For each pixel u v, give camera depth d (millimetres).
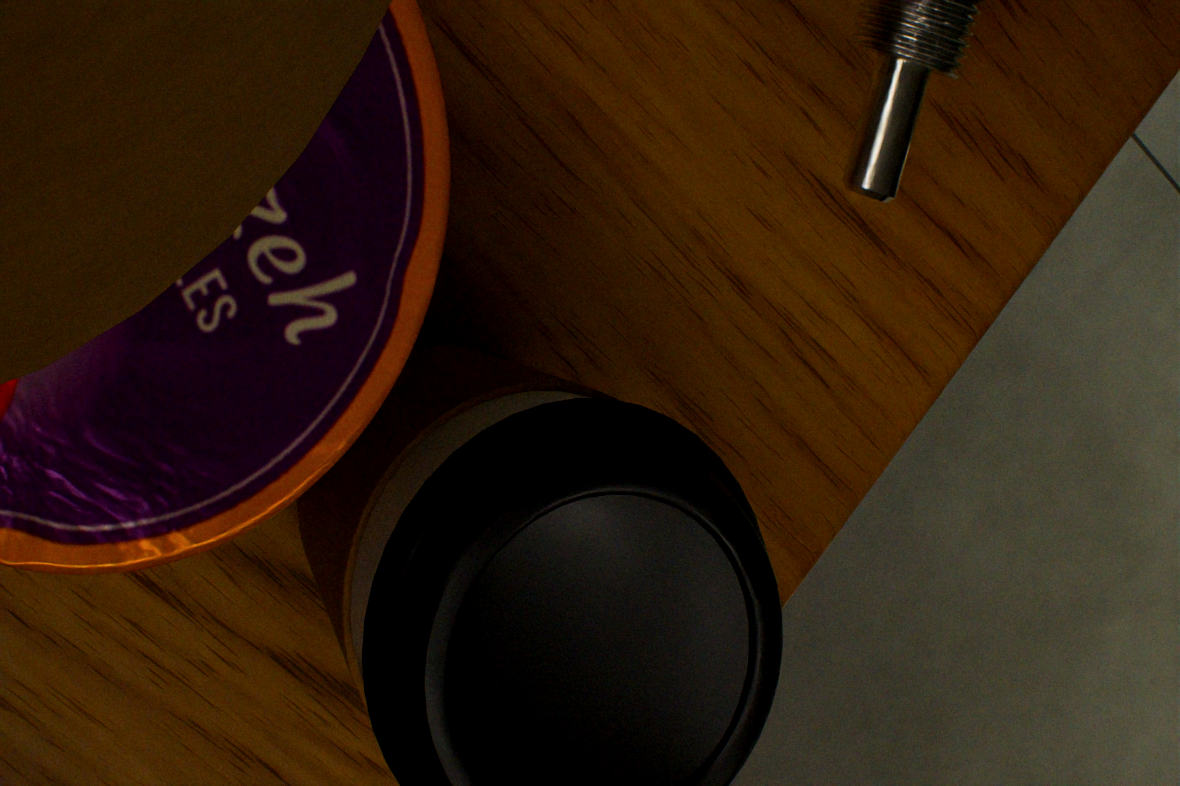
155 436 335
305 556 458
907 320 493
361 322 342
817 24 474
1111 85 499
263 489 342
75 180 57
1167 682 1705
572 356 469
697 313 477
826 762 1621
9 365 82
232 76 58
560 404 367
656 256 471
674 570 366
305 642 462
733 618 371
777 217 479
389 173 339
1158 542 1679
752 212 477
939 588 1625
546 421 364
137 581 448
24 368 85
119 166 59
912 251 490
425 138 340
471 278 459
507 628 360
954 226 493
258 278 336
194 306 334
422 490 362
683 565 366
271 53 60
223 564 453
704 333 478
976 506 1623
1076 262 1614
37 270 66
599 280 468
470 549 353
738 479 487
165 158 62
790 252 481
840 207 483
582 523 360
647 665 368
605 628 365
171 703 455
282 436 341
